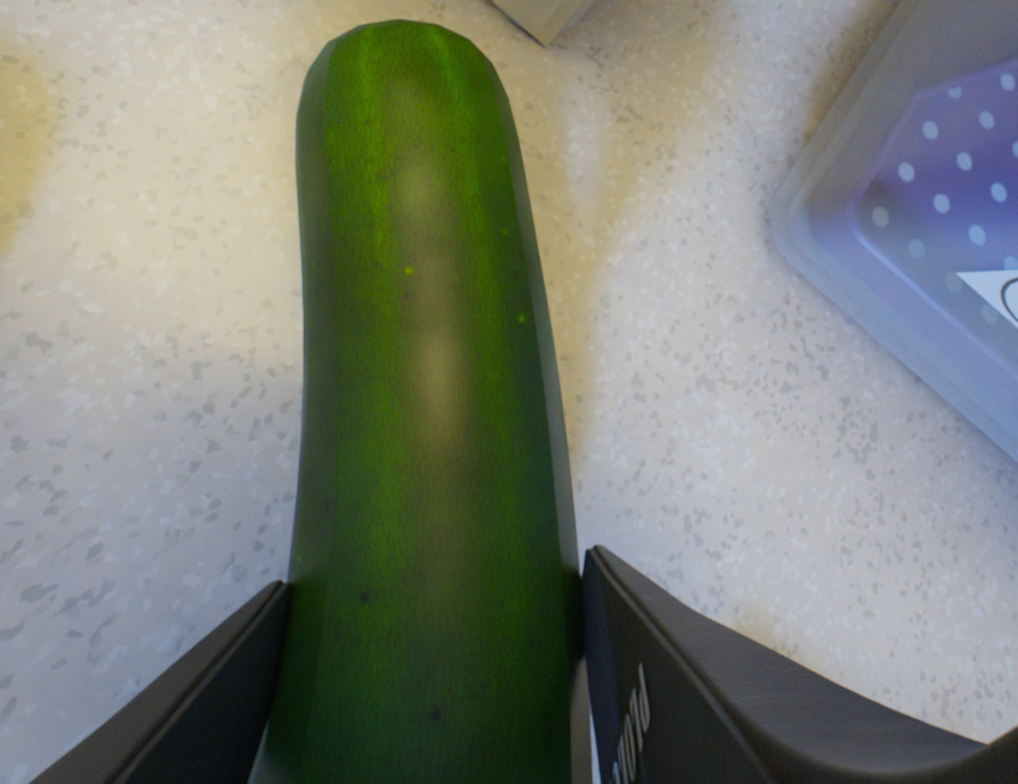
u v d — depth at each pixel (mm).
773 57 208
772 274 194
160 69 156
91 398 141
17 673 134
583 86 187
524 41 184
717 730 70
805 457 186
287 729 110
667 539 171
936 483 197
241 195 156
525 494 121
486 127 136
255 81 161
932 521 194
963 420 204
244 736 104
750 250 193
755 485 180
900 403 198
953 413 203
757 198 197
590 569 122
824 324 196
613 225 182
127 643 137
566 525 127
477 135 134
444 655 108
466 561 113
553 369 137
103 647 137
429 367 121
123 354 144
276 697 113
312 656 111
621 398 174
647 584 104
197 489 144
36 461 138
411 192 127
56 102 149
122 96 153
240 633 98
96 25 154
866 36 221
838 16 219
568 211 179
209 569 142
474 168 132
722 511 176
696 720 75
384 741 104
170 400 145
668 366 179
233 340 150
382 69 131
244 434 147
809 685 74
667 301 182
